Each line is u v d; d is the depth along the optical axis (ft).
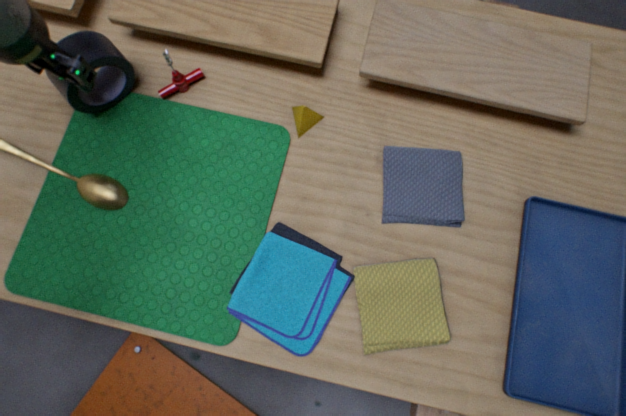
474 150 2.370
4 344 4.359
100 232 2.209
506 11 2.607
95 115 2.375
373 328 2.106
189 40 2.519
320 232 2.239
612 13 5.498
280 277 2.140
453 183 2.269
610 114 2.441
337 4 2.344
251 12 2.310
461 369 2.079
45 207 2.238
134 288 2.140
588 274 2.196
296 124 2.374
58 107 2.397
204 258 2.184
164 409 4.192
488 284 2.185
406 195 2.281
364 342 2.090
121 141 2.338
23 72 2.449
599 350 2.102
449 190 2.268
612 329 2.129
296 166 2.329
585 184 2.331
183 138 2.348
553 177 2.338
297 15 2.310
